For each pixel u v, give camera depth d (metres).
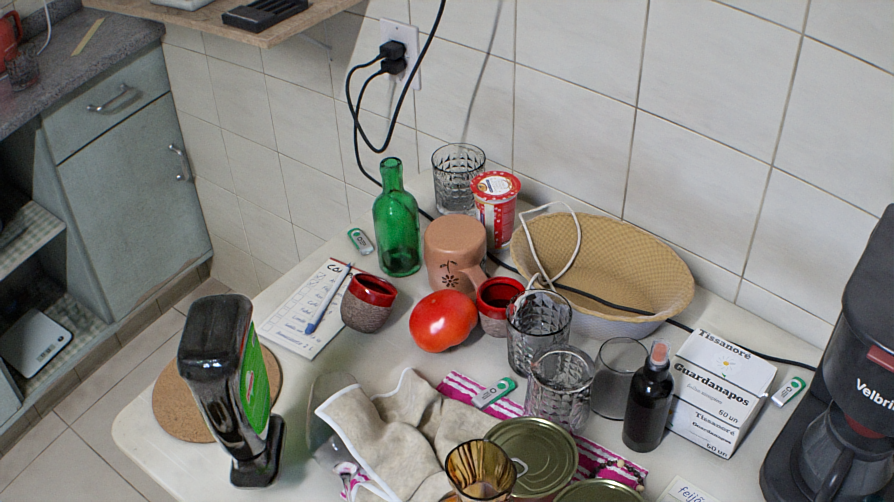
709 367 1.033
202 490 0.996
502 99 1.208
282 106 1.543
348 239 1.261
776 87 0.922
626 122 1.103
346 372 1.107
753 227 1.097
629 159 1.149
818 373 1.024
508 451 0.940
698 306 1.192
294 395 1.083
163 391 1.074
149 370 2.095
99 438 1.965
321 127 1.518
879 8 0.757
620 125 1.113
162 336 2.165
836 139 0.921
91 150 1.642
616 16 0.984
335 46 1.332
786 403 1.092
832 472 0.872
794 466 0.986
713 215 1.126
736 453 1.044
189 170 1.940
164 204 1.932
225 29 1.117
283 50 1.417
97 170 1.691
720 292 1.217
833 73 0.859
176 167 1.898
